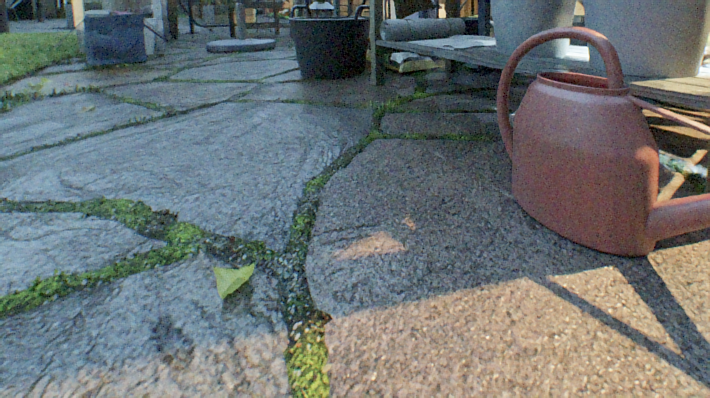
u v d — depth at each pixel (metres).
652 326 0.338
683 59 0.616
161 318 0.347
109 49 1.834
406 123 0.931
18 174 0.643
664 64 0.618
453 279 0.396
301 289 0.383
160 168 0.667
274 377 0.292
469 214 0.521
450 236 0.471
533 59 0.853
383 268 0.412
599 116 0.437
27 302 0.361
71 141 0.798
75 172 0.651
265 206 0.541
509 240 0.463
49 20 8.289
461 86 1.374
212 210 0.531
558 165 0.462
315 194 0.580
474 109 1.064
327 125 0.912
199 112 1.022
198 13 9.515
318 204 0.550
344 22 1.482
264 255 0.432
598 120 0.436
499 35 0.949
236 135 0.840
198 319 0.346
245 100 1.140
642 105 0.430
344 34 1.494
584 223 0.443
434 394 0.278
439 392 0.279
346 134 0.848
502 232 0.479
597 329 0.334
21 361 0.305
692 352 0.312
